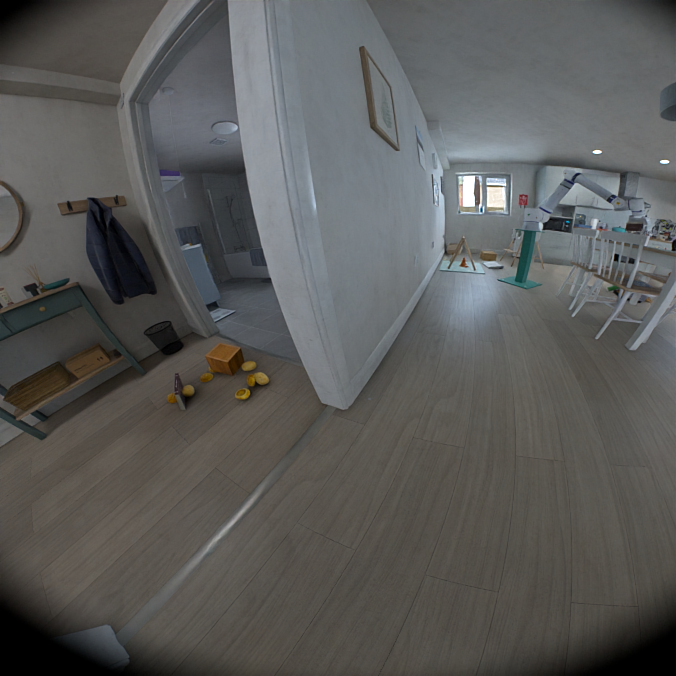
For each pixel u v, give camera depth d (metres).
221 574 0.164
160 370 1.004
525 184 2.717
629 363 0.659
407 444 0.579
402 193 0.965
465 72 0.646
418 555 0.232
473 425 0.608
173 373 0.982
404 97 0.789
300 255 0.409
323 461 0.537
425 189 1.569
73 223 0.596
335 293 0.564
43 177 0.361
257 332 1.417
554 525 0.216
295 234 0.381
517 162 2.467
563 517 0.226
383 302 0.943
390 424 0.669
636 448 0.305
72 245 0.629
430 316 1.443
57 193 0.459
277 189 0.330
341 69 0.296
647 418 0.376
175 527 0.257
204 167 2.086
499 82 0.682
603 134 0.926
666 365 0.548
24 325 0.388
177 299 1.308
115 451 0.451
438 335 1.205
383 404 0.767
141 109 0.470
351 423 0.688
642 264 1.994
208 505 0.348
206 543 0.234
